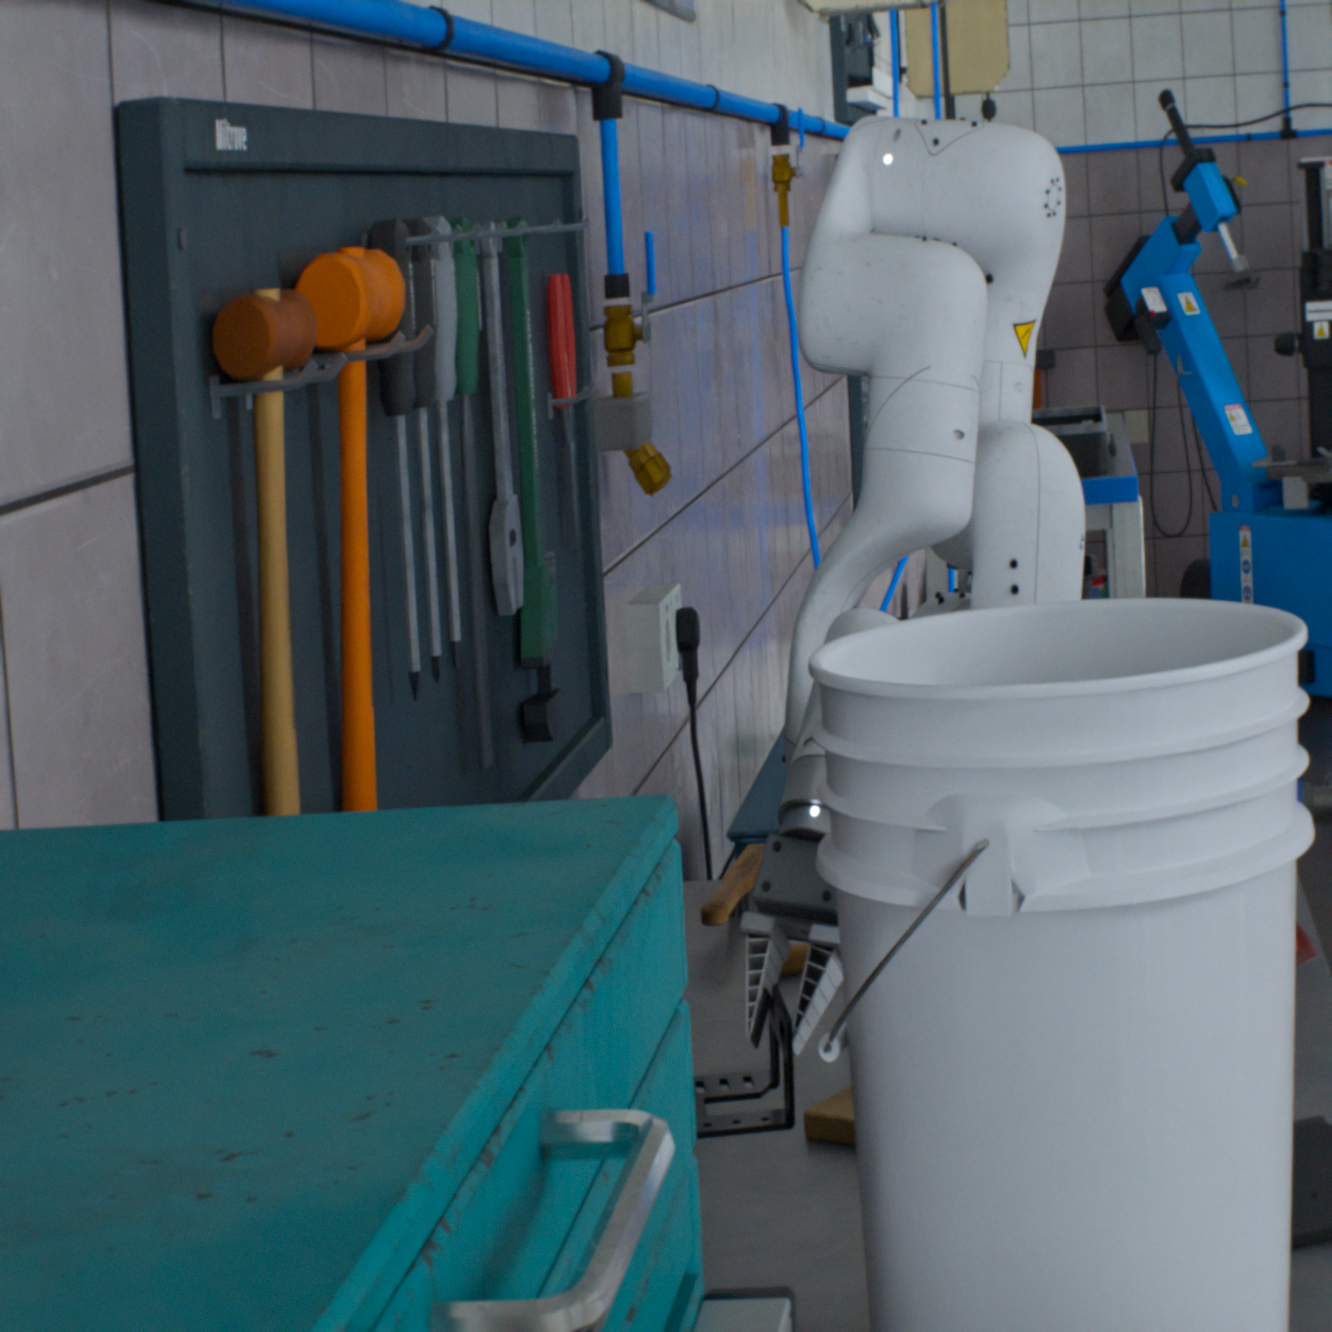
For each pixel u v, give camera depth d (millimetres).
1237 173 10410
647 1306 814
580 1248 714
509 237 2286
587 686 2635
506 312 2326
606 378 2901
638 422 2790
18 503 1270
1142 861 1496
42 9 1317
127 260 1421
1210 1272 1542
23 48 1291
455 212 2145
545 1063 684
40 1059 662
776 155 4465
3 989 732
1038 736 1488
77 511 1348
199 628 1441
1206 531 10575
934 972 1538
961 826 1500
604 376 2889
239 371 1504
